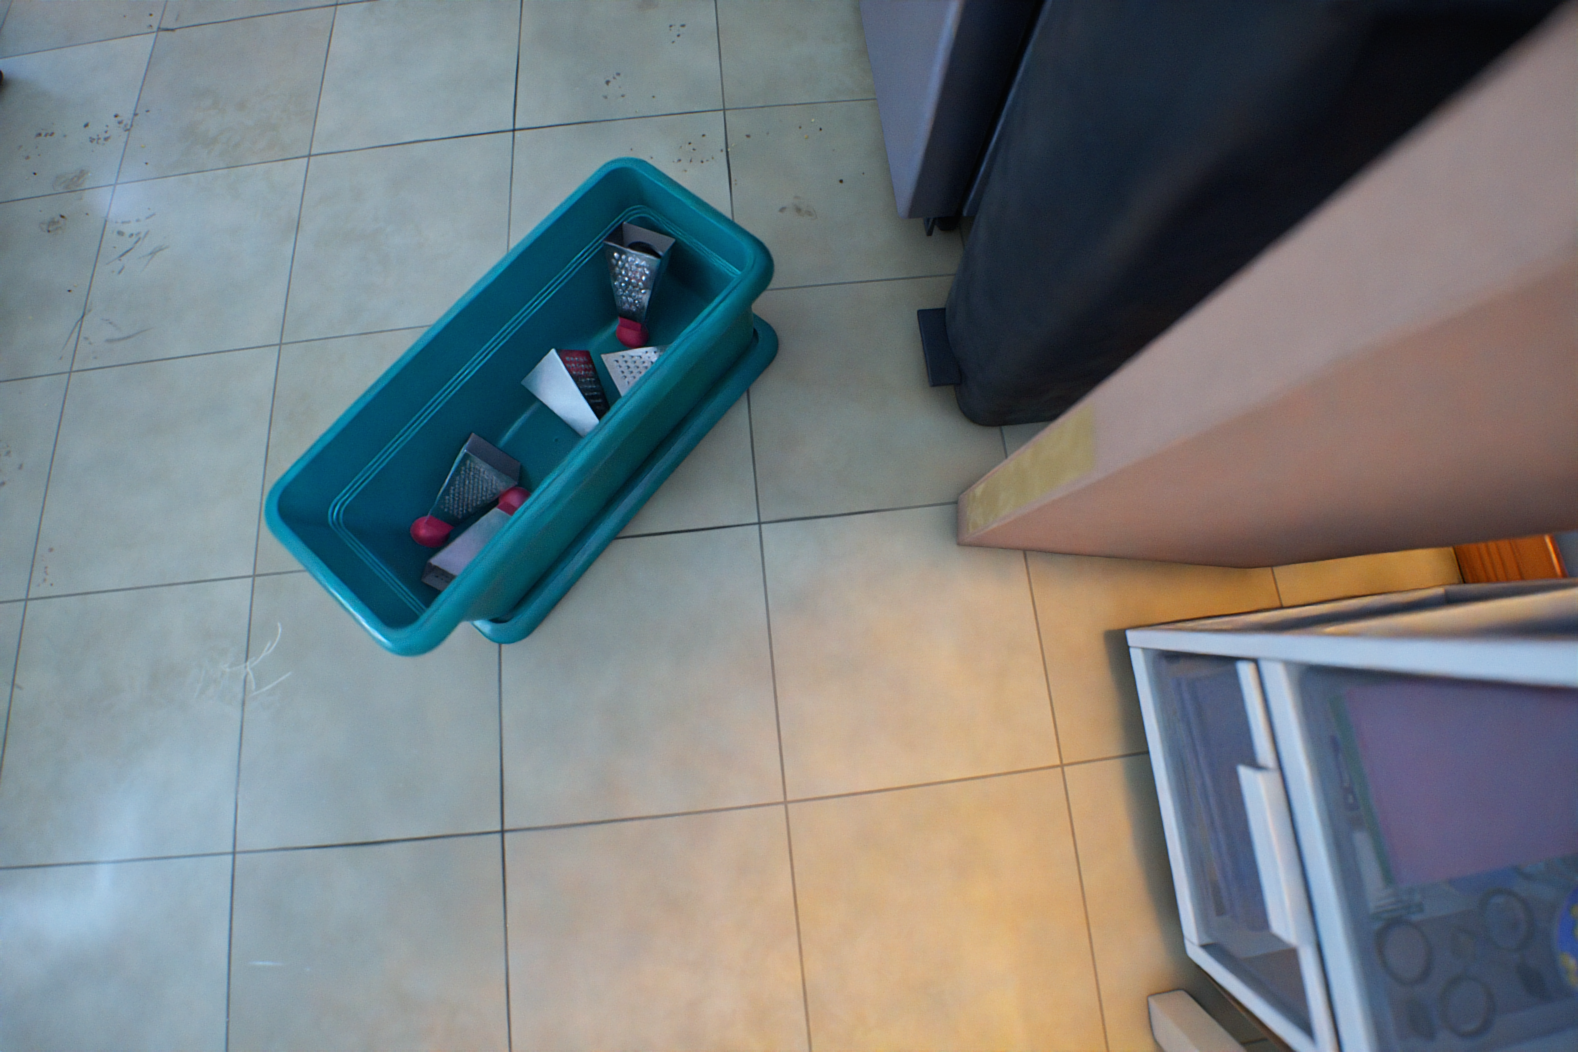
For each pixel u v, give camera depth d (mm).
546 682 567
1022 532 497
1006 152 377
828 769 555
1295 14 176
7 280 659
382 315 654
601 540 589
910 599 593
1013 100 458
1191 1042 449
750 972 513
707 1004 506
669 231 565
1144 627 541
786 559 599
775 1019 505
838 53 753
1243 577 604
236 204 687
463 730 555
